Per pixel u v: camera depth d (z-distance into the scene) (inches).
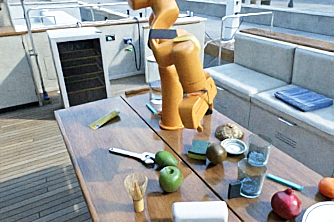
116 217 28.90
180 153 38.96
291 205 26.84
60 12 279.04
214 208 26.30
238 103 91.03
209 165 36.39
